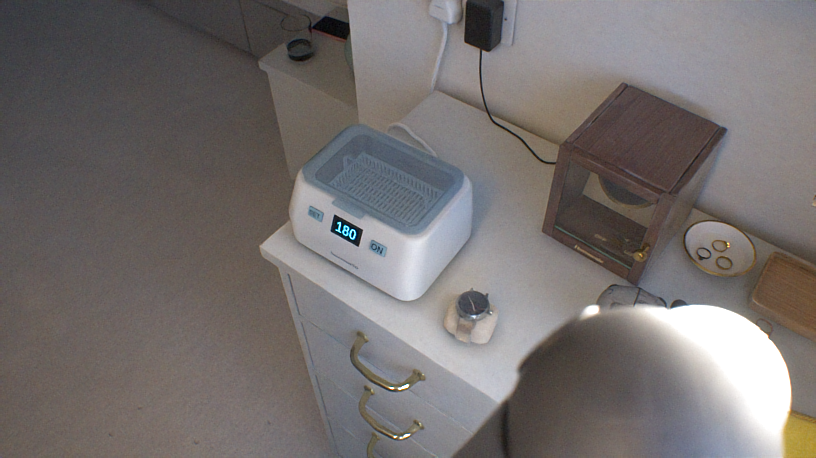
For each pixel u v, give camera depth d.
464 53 1.026
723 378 0.204
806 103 0.740
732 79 0.779
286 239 0.895
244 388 1.677
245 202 2.093
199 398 1.661
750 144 0.818
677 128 0.780
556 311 0.812
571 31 0.879
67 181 2.172
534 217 0.911
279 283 1.887
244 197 2.107
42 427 1.614
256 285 1.884
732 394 0.201
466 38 0.945
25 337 1.784
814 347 0.770
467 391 0.769
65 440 1.592
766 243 0.873
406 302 0.825
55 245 1.994
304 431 1.600
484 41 0.927
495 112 1.067
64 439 1.594
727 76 0.780
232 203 2.091
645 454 0.194
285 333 1.780
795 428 0.697
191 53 2.622
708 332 0.223
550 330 0.795
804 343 0.774
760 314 0.801
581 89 0.930
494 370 0.762
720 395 0.200
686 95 0.832
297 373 1.702
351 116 1.567
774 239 0.885
